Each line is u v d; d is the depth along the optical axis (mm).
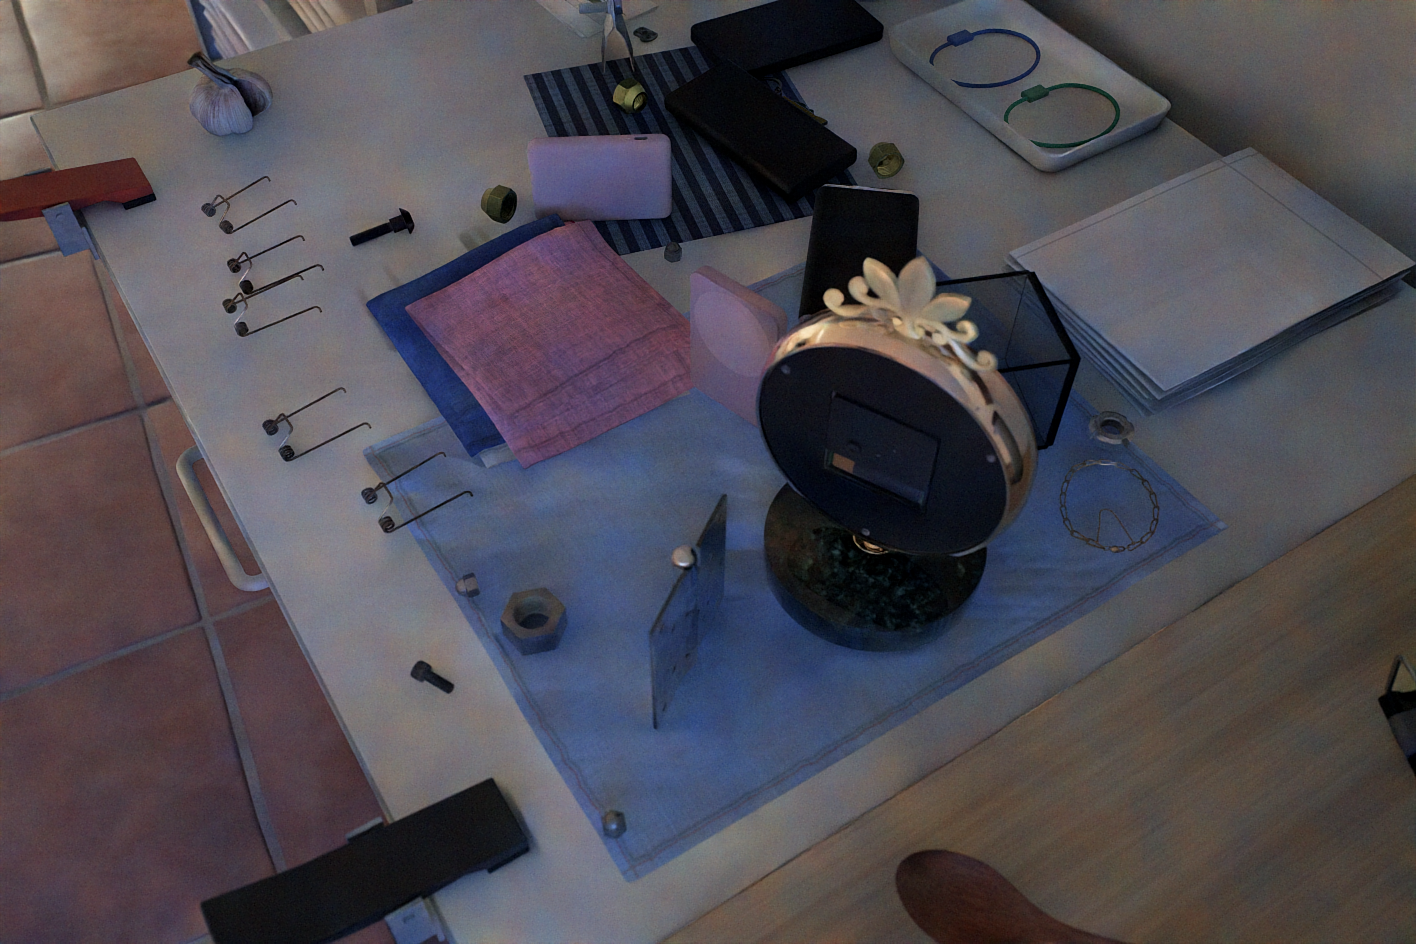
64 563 1770
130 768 1578
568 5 1087
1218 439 790
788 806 633
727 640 692
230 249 889
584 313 828
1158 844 610
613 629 696
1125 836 612
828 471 666
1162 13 1008
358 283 869
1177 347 798
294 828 1531
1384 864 606
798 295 867
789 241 903
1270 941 582
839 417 630
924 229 913
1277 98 951
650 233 904
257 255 882
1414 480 755
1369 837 614
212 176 939
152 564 1770
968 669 683
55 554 1779
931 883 587
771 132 950
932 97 1015
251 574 1762
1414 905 594
